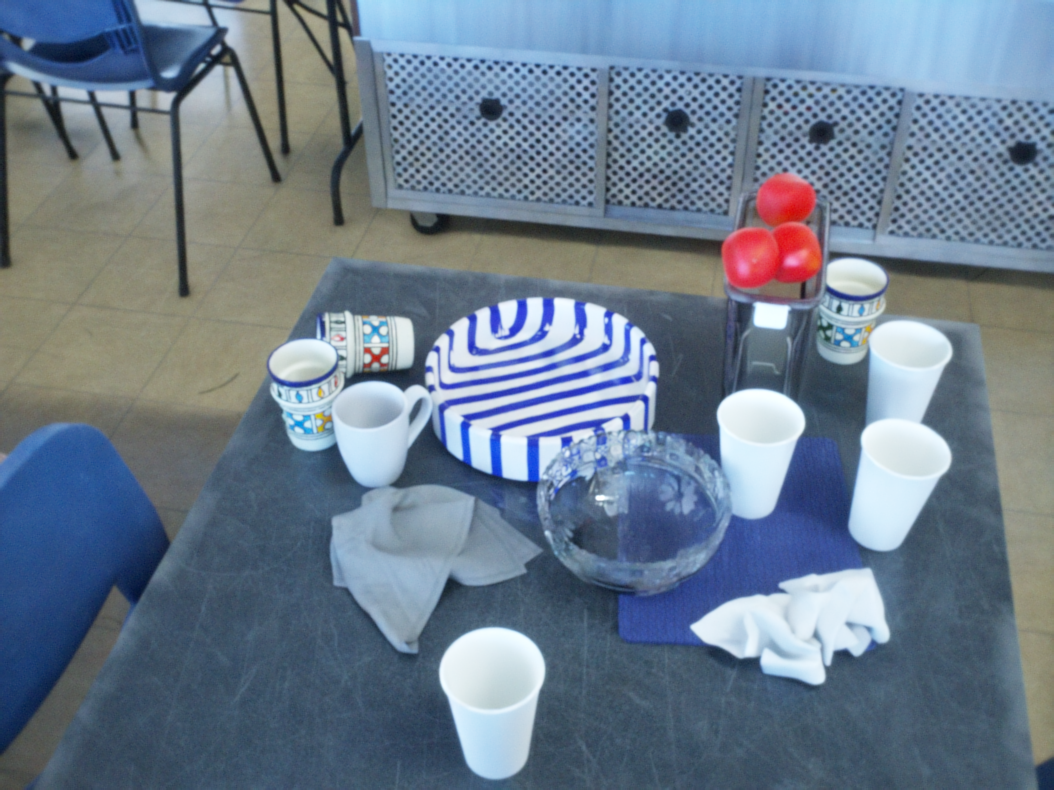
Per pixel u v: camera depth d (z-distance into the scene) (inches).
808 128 106.40
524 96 108.98
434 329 64.67
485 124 119.65
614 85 107.43
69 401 105.62
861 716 46.20
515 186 118.77
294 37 160.27
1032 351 108.77
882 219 109.49
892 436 51.71
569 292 66.99
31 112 145.67
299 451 57.72
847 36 99.17
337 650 48.90
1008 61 97.88
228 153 137.57
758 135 115.62
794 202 53.83
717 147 109.30
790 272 50.83
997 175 104.87
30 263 121.64
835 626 47.23
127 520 57.66
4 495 51.92
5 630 51.97
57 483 54.25
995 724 45.84
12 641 52.32
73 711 81.62
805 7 98.33
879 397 56.10
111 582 57.48
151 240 124.43
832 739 45.46
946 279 117.21
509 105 109.85
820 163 108.31
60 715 81.39
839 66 100.92
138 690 47.60
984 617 49.66
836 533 53.05
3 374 108.54
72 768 45.03
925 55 98.90
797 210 54.06
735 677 47.63
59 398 105.95
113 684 47.83
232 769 44.90
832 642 47.28
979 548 52.47
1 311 115.65
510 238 123.70
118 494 57.01
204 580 51.78
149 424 103.21
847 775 44.32
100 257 122.25
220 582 51.68
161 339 112.01
